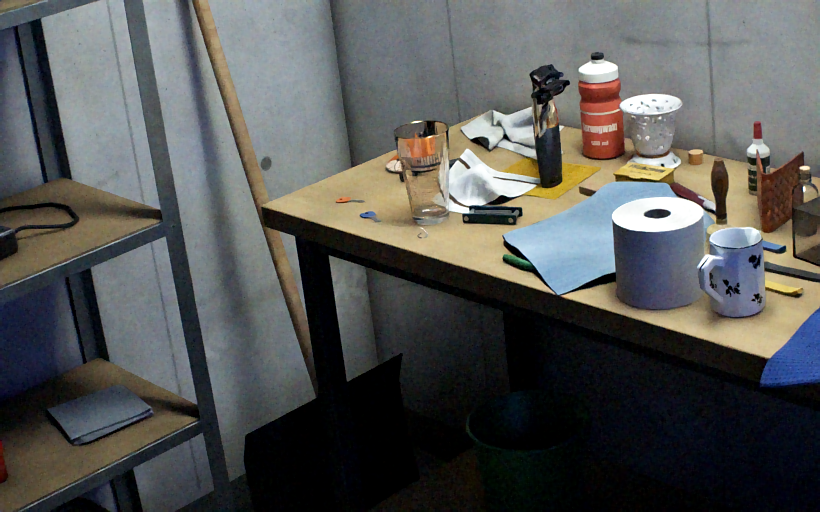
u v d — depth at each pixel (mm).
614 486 2817
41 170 2757
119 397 2714
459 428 3331
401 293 3319
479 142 2728
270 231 2927
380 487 3156
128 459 2538
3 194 2711
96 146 2830
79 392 2778
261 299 3194
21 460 2555
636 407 2884
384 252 2340
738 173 2430
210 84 2986
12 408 2746
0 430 2668
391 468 3174
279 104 3119
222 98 2885
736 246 1974
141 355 3004
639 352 2060
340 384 2675
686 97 2530
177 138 2958
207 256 3070
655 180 2376
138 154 2901
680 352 1939
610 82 2518
